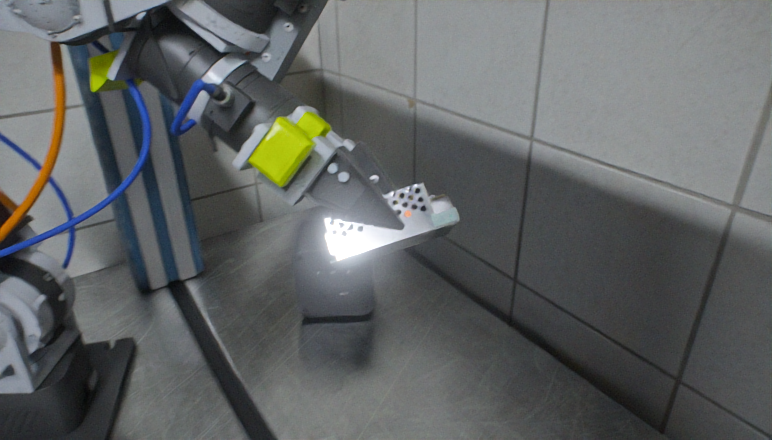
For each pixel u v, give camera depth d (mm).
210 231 883
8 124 668
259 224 840
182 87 329
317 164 300
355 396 512
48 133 696
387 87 737
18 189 701
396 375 537
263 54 338
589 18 451
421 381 528
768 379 407
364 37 752
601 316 527
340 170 303
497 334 590
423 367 546
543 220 559
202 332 622
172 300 660
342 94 850
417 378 532
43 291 424
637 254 474
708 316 433
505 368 542
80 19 297
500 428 474
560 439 462
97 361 548
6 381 427
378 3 701
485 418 485
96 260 793
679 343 462
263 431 491
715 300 424
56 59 353
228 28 310
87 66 547
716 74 379
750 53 358
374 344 580
